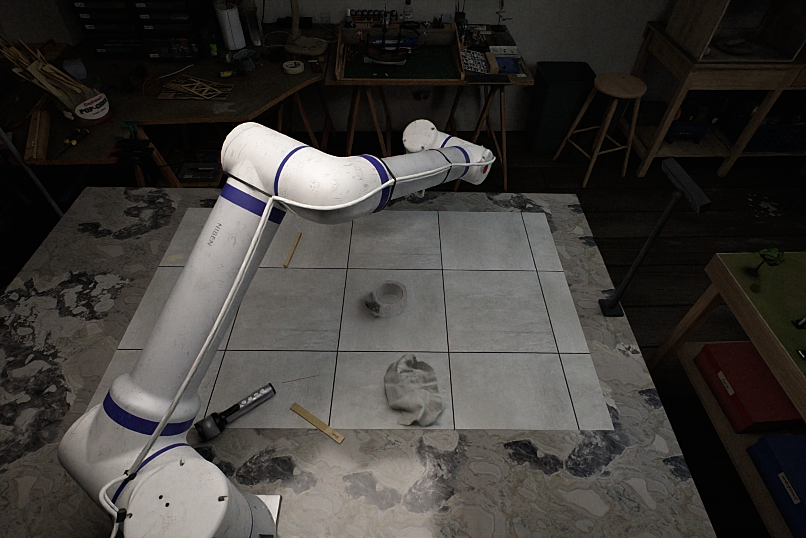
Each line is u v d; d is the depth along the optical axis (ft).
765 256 4.529
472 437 3.567
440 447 3.508
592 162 9.520
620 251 8.563
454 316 4.362
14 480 3.279
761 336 4.369
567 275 4.762
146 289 4.510
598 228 8.996
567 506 3.242
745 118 10.260
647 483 3.360
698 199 3.147
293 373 3.910
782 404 5.065
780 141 9.834
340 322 4.285
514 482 3.345
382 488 3.296
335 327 4.245
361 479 3.336
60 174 9.788
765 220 9.274
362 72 7.693
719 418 5.314
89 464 2.496
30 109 6.719
